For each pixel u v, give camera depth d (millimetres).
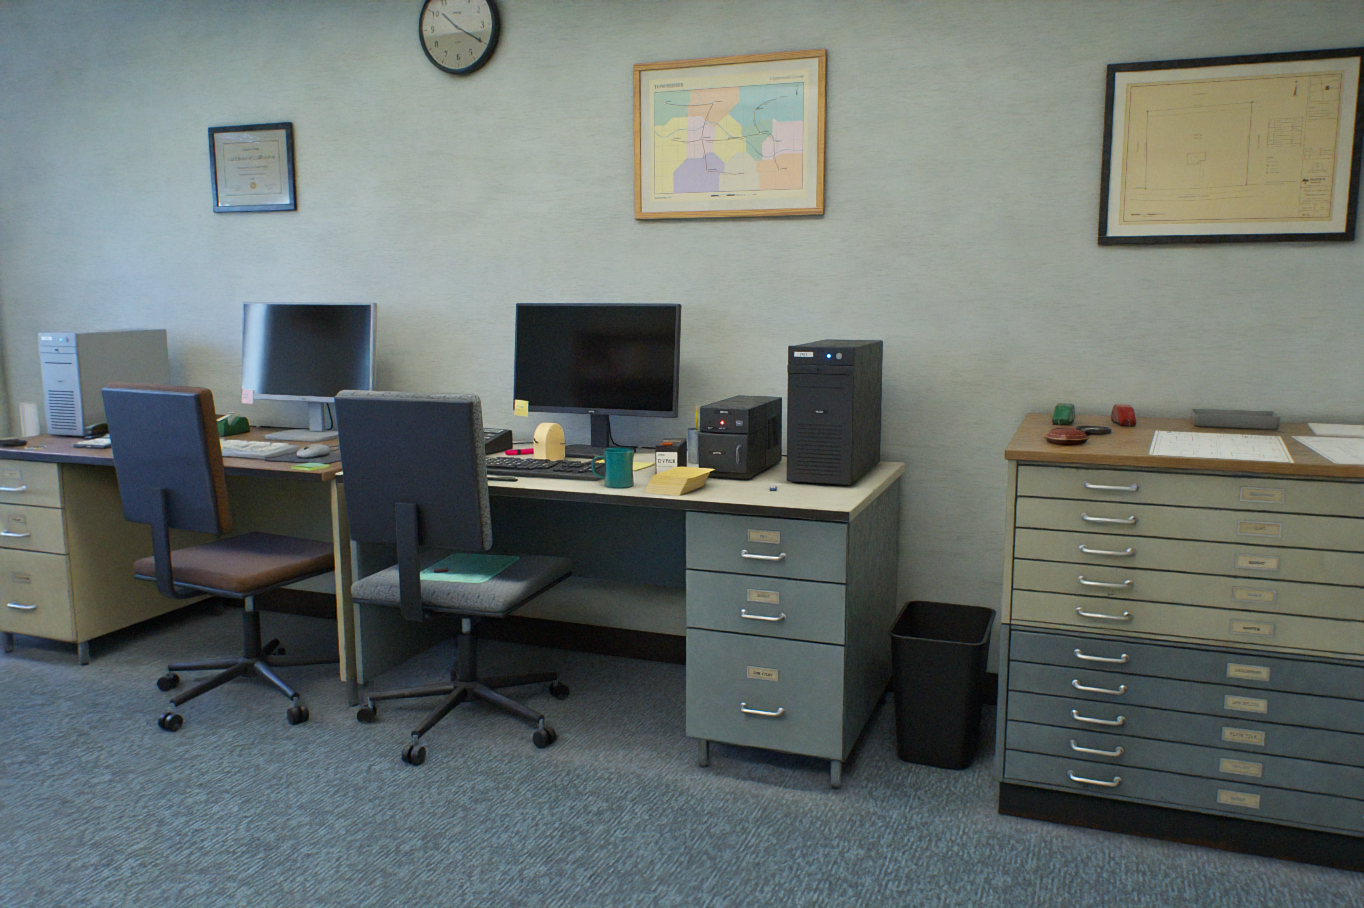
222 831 2570
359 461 2873
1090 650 2475
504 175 3669
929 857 2446
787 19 3260
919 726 2892
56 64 4303
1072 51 2996
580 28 3498
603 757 2968
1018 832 2557
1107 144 2981
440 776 2855
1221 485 2329
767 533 2694
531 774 2866
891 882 2345
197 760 2955
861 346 2917
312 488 4015
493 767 2908
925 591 3356
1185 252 2966
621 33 3452
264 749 3024
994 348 3181
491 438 3476
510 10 3576
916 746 2907
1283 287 2895
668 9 3386
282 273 4055
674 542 3521
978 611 3113
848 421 2852
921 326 3247
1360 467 2222
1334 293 2855
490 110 3654
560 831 2567
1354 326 2849
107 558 3736
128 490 3158
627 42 3449
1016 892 2305
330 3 3817
